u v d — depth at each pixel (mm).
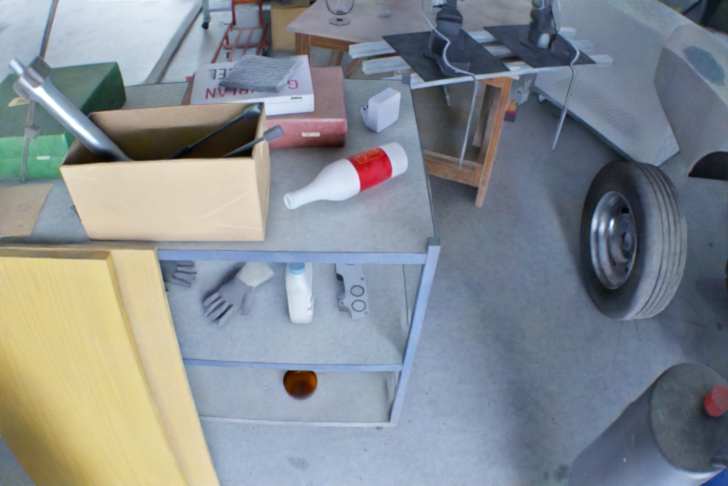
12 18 4569
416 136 1290
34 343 1095
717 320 2117
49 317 1049
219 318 1445
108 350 1100
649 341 2050
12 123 1102
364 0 2392
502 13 2390
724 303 2188
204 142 1072
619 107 2663
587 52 2694
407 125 1321
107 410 1220
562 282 2273
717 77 1493
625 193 1864
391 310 1485
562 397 1883
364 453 1737
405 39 2000
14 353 1117
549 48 2027
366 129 1302
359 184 1088
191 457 1371
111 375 1146
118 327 1062
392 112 1292
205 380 1738
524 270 2316
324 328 1438
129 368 1131
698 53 1608
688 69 1662
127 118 1009
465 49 1951
